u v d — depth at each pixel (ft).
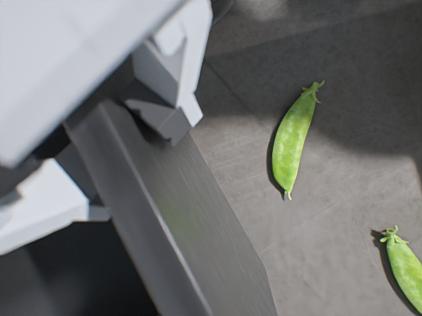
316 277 0.581
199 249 0.203
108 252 0.597
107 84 0.209
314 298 0.580
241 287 0.267
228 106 0.622
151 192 0.172
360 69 0.592
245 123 0.615
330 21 0.605
